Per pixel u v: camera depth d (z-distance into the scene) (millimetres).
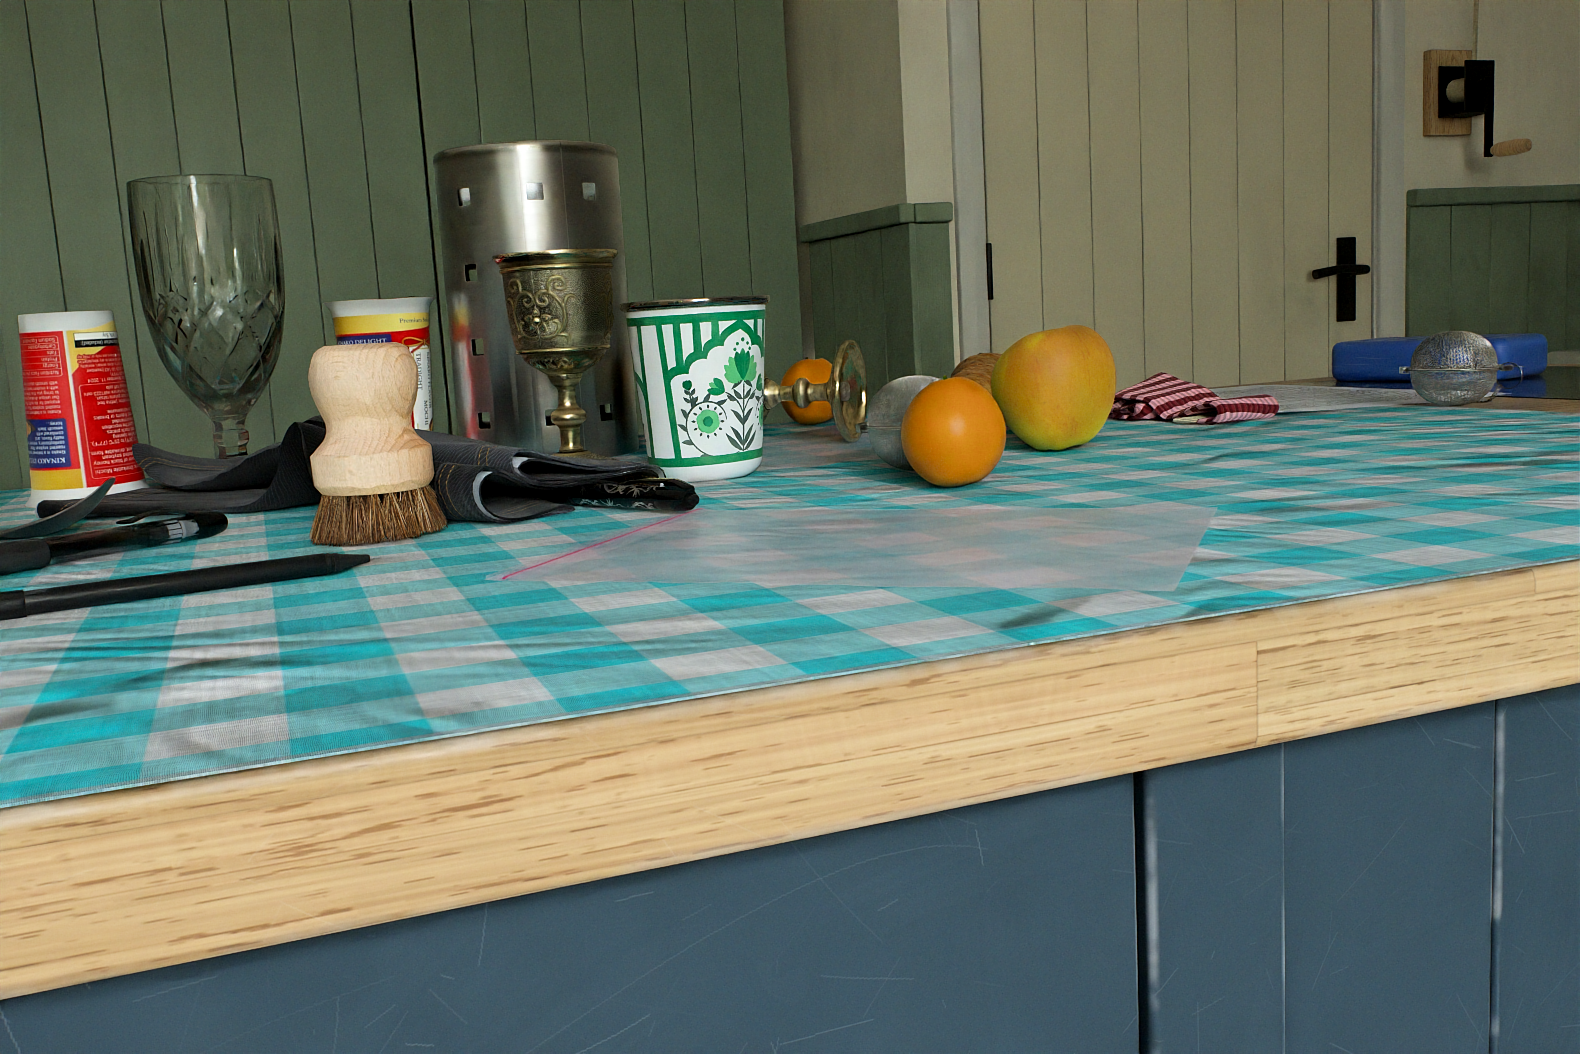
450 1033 336
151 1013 310
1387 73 2481
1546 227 2661
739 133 2506
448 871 299
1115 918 404
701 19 2456
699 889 355
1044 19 2237
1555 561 404
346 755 290
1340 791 443
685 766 316
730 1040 364
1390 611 386
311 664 365
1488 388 911
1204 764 407
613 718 309
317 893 289
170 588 476
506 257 744
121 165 2154
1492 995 481
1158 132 2339
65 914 272
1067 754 353
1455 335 897
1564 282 2694
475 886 301
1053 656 348
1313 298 2497
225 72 2192
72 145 2127
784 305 2576
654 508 617
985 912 388
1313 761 437
